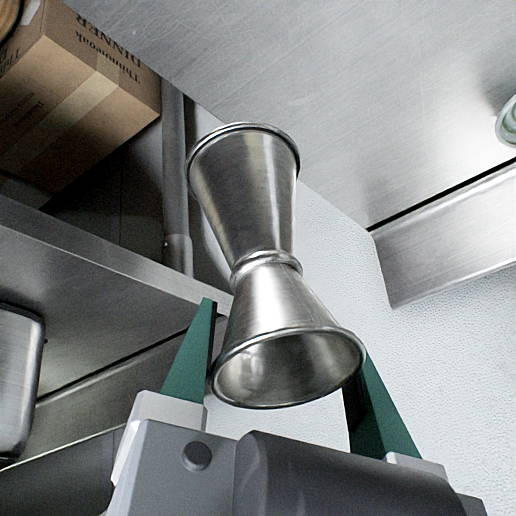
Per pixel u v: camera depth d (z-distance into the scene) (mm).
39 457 1047
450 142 581
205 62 462
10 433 673
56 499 1011
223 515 105
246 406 183
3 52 1007
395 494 102
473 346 625
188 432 118
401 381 666
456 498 107
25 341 730
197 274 974
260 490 94
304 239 842
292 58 468
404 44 467
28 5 1007
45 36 901
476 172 630
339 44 461
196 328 170
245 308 169
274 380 190
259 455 101
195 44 446
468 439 595
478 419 595
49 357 911
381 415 165
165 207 936
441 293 671
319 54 467
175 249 881
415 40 465
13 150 1112
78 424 999
